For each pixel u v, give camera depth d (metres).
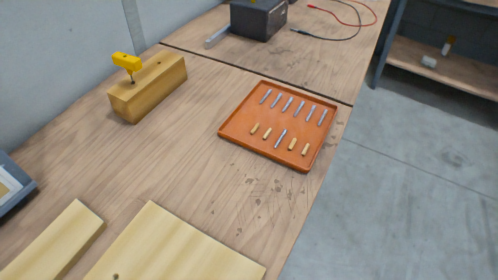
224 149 0.536
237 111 0.603
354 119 1.842
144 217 0.414
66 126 0.575
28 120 0.536
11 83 0.478
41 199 0.444
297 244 1.252
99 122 0.584
